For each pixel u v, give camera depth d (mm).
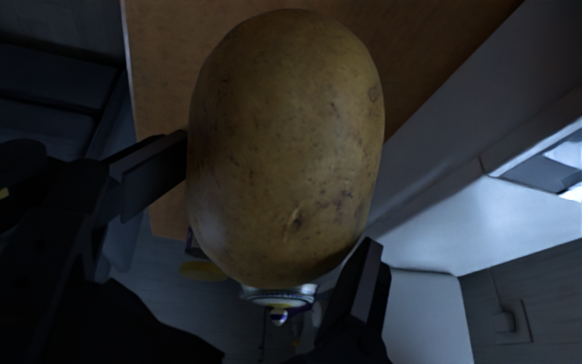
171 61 200
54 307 54
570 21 120
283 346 1704
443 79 209
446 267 322
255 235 91
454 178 176
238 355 1605
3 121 783
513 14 150
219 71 82
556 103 124
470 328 700
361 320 82
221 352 64
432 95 208
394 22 173
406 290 303
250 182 84
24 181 79
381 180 249
